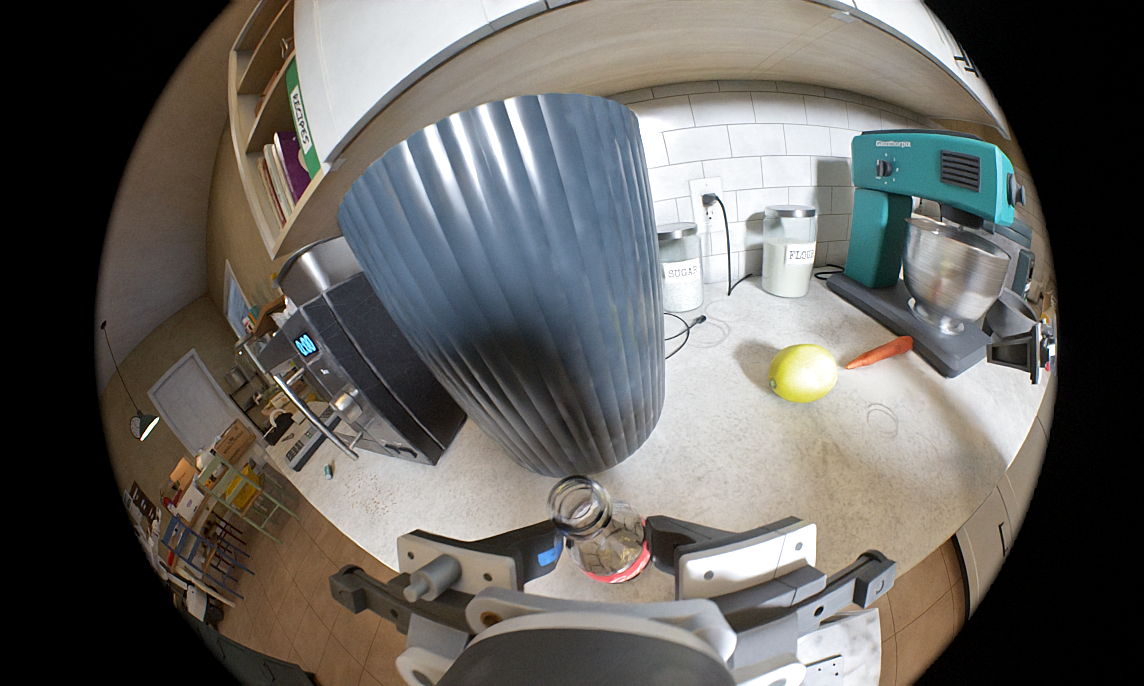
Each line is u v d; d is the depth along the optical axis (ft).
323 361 0.616
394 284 0.330
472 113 0.204
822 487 0.453
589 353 0.435
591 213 0.327
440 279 0.313
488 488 0.843
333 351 0.593
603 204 0.332
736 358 1.059
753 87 0.907
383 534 0.680
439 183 0.238
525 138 0.240
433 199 0.249
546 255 0.325
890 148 0.428
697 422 0.852
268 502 3.617
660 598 0.403
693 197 1.456
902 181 0.448
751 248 1.587
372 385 0.727
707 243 1.641
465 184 0.247
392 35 0.349
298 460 1.098
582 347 0.425
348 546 2.776
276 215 0.940
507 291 0.335
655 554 0.266
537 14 0.380
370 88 0.461
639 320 0.482
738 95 0.974
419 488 0.888
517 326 0.370
